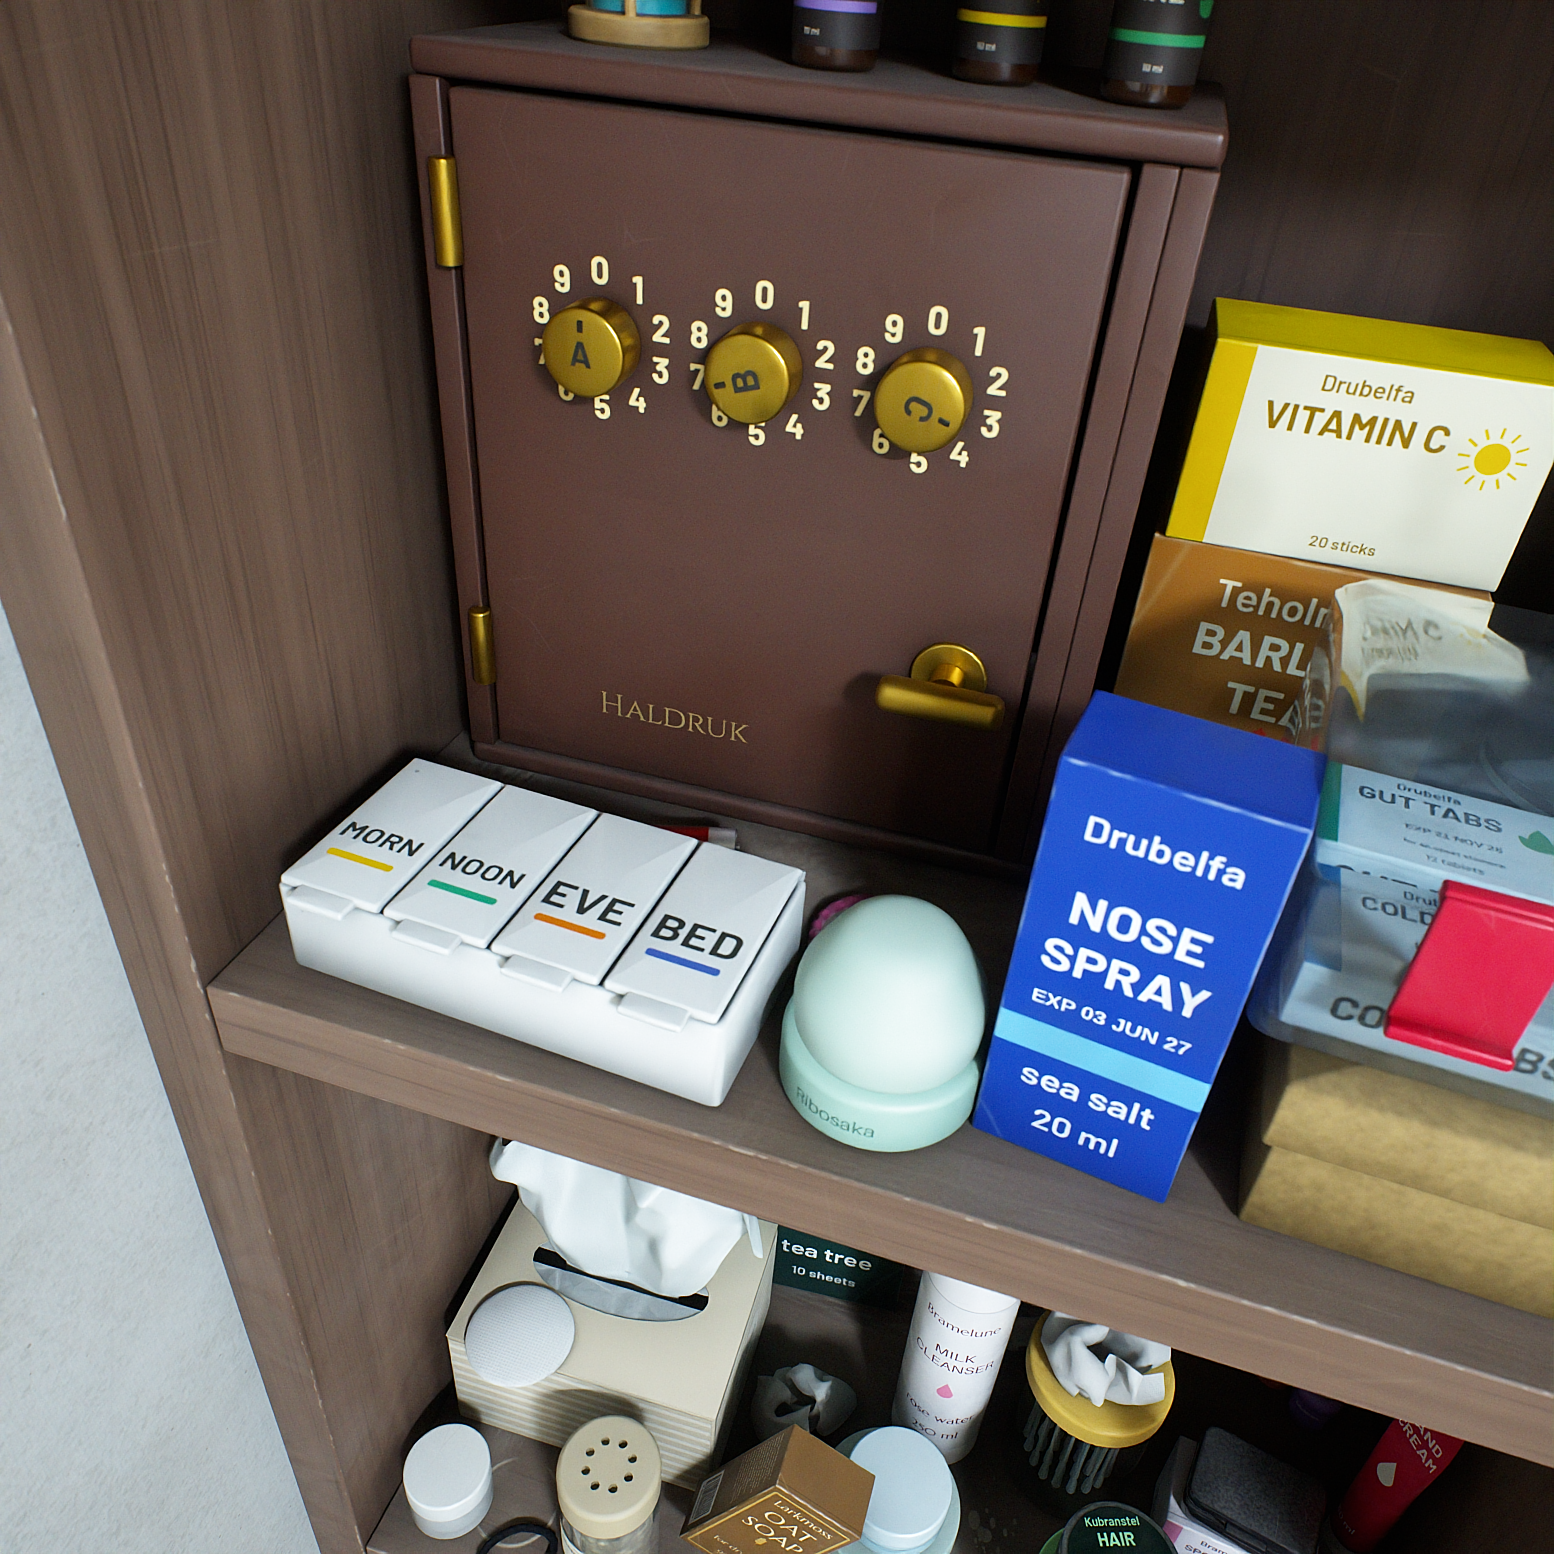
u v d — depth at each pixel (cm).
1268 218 43.3
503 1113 37.9
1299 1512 59.5
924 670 41.4
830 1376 68.6
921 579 39.8
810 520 39.7
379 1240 55.6
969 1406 63.5
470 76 35.1
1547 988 27.2
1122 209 32.5
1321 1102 30.8
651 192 35.4
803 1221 36.4
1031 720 41.5
